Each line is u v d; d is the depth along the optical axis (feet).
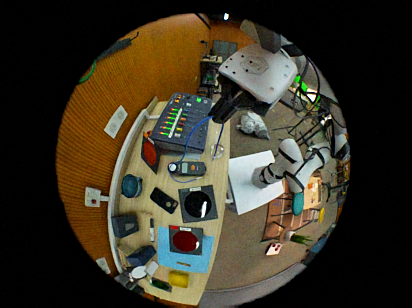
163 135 1.312
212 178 1.415
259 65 0.204
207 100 1.782
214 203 1.275
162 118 1.397
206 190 1.340
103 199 0.825
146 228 1.105
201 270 0.839
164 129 1.345
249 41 3.789
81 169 0.481
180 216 1.215
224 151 1.568
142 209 1.218
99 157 0.838
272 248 2.774
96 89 0.391
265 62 0.181
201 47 3.869
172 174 1.432
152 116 1.819
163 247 1.000
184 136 1.385
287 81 0.171
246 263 2.623
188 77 3.894
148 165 1.454
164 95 2.406
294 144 0.886
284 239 2.085
